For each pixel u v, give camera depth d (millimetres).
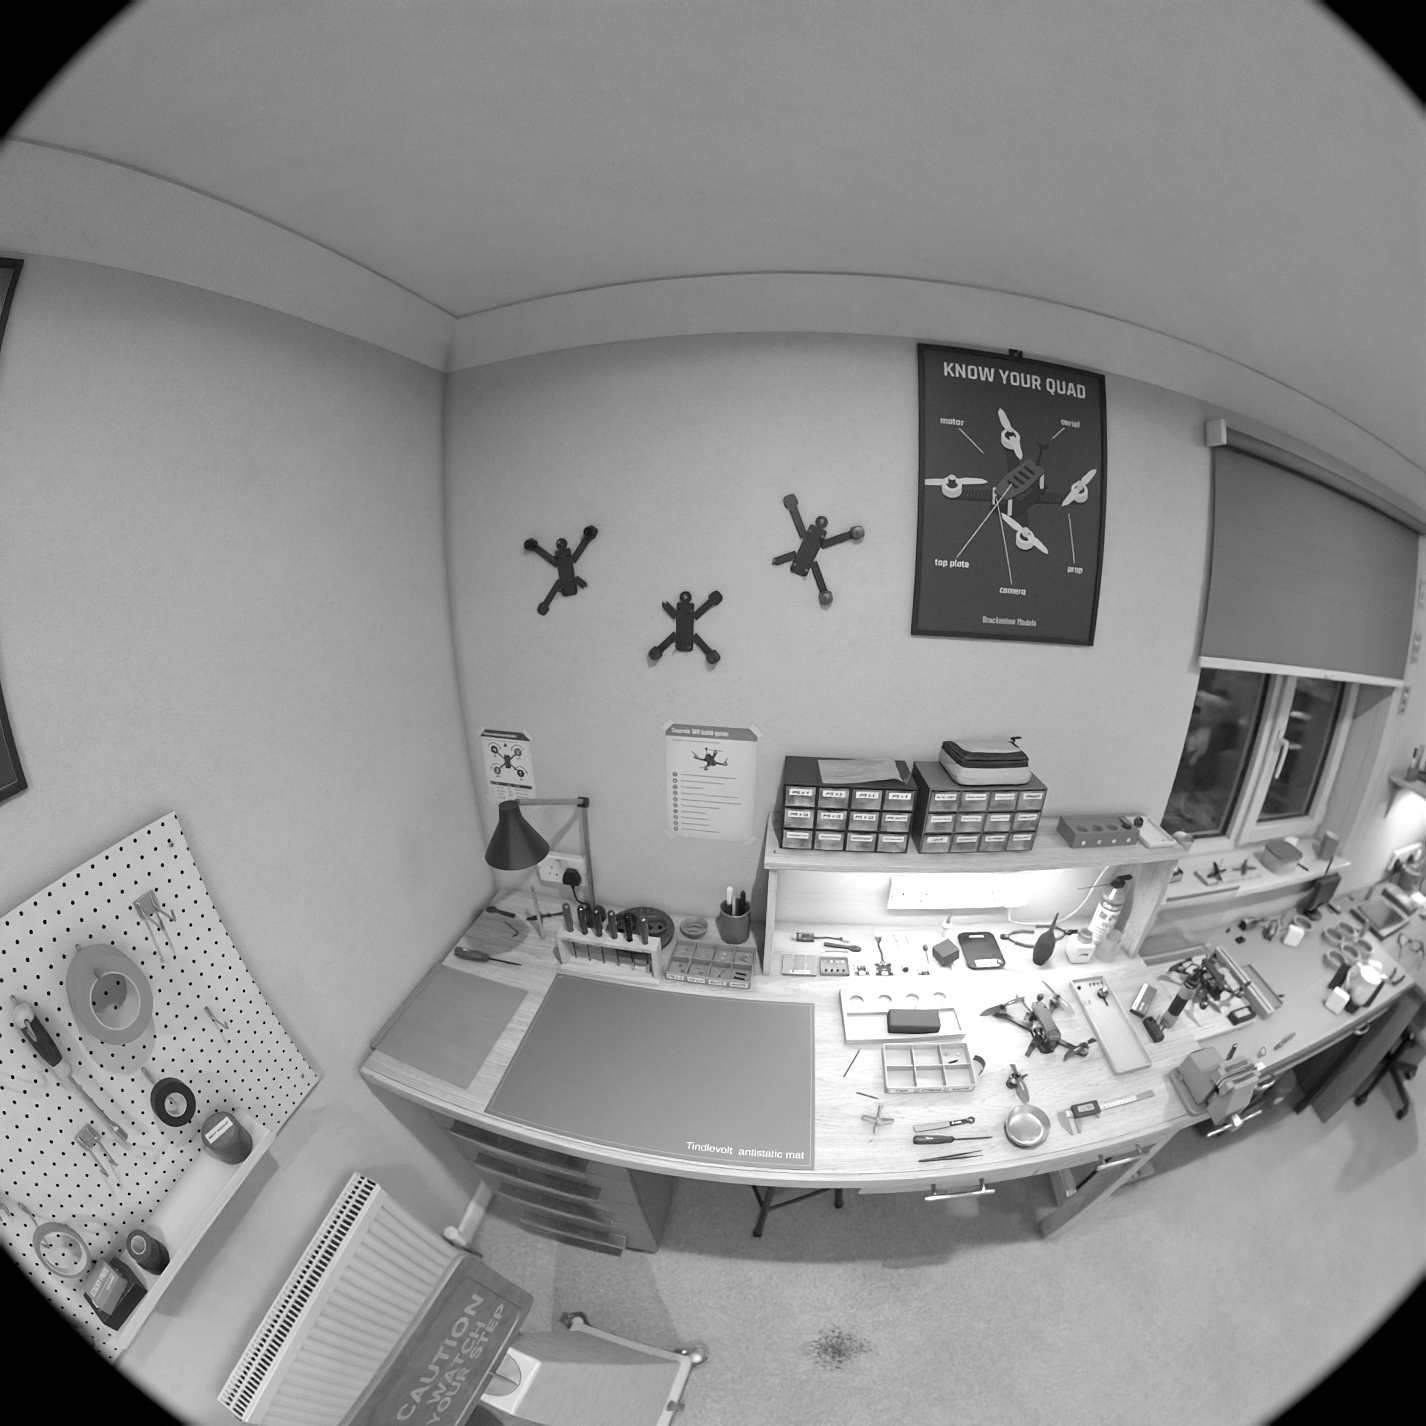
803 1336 663
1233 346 610
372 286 631
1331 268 237
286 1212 399
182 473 424
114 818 348
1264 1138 758
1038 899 1181
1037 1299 617
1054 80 214
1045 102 253
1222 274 417
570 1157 714
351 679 835
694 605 1080
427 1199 784
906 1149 642
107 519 319
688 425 976
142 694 404
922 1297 731
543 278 764
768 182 511
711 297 861
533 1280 786
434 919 1071
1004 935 1147
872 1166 619
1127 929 1026
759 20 217
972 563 978
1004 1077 753
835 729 1118
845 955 1148
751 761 1162
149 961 348
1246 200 239
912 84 285
